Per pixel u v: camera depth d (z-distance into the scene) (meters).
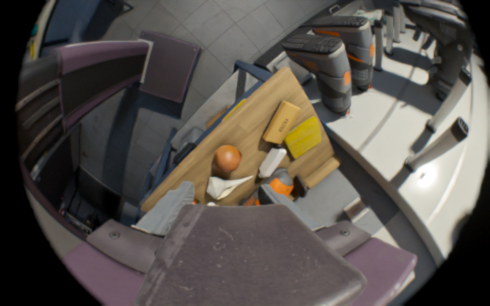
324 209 0.475
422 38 0.285
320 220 0.452
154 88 0.735
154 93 0.749
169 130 1.150
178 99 0.821
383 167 0.309
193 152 0.386
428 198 0.113
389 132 0.350
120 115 0.916
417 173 0.192
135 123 1.006
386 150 0.329
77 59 0.123
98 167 1.027
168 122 1.112
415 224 0.121
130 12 0.553
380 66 0.483
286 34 1.016
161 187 0.407
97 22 0.422
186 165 0.384
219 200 0.518
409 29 0.387
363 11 0.591
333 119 0.581
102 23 0.460
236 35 0.933
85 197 1.129
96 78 0.244
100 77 0.266
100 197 1.258
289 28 0.994
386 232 0.219
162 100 1.006
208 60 0.973
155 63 0.665
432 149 0.115
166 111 1.061
